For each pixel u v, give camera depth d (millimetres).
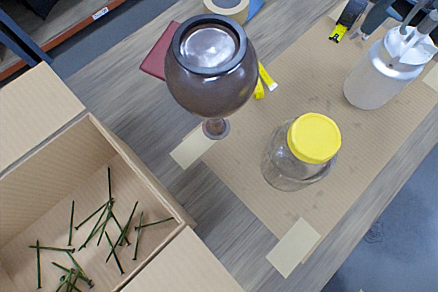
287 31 625
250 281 437
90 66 590
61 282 433
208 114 325
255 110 549
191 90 295
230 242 458
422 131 533
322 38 616
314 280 437
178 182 496
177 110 550
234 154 515
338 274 1203
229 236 462
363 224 469
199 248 303
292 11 647
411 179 1360
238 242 458
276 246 455
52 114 365
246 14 614
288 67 587
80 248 448
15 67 1475
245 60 296
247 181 496
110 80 577
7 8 1581
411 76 435
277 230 464
